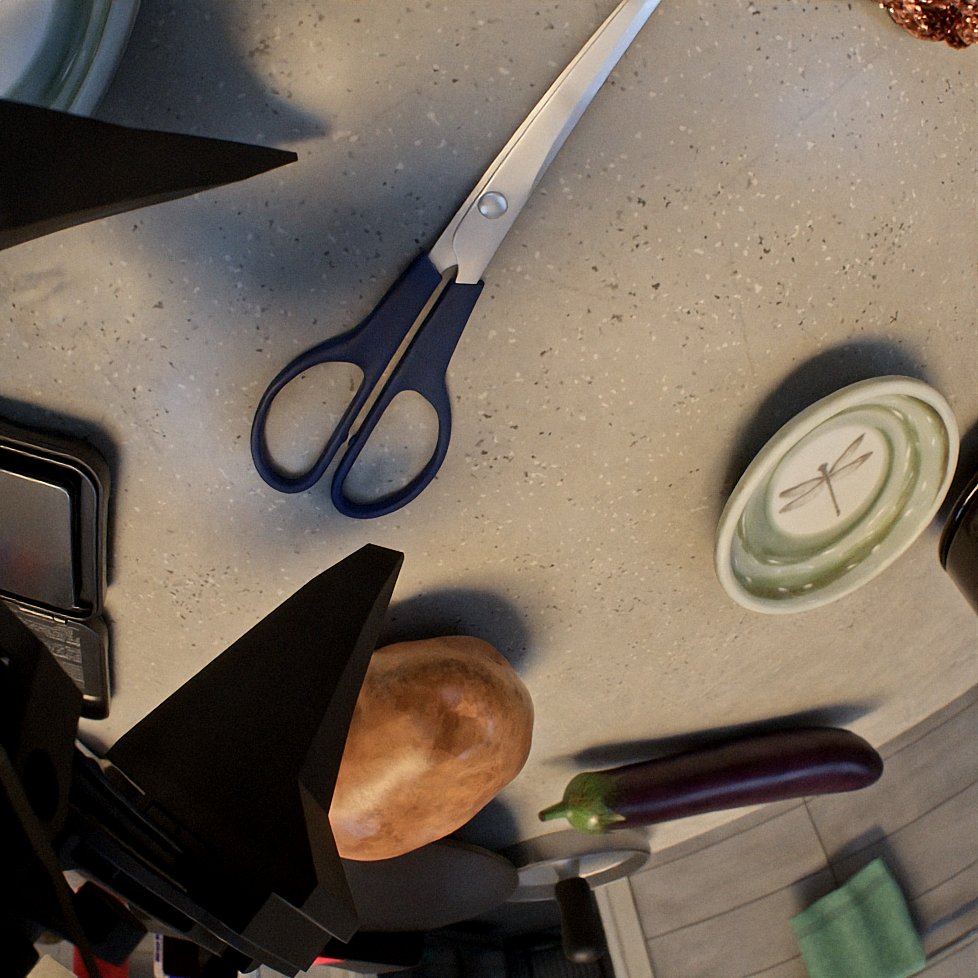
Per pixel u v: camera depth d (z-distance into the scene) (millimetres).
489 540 193
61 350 130
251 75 102
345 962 305
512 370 157
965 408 192
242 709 116
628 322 153
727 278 149
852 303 158
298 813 98
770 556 205
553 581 209
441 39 104
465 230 129
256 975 438
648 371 163
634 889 1438
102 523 151
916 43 107
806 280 151
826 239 144
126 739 115
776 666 279
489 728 177
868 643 288
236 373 145
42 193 50
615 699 268
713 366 165
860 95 118
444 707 174
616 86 115
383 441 164
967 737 1218
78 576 159
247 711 116
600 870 441
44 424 141
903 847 1141
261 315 137
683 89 116
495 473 177
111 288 124
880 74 113
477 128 118
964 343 172
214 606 193
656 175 129
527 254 138
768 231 141
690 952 1240
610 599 221
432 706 173
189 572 182
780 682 292
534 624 223
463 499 181
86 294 123
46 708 57
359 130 114
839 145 127
